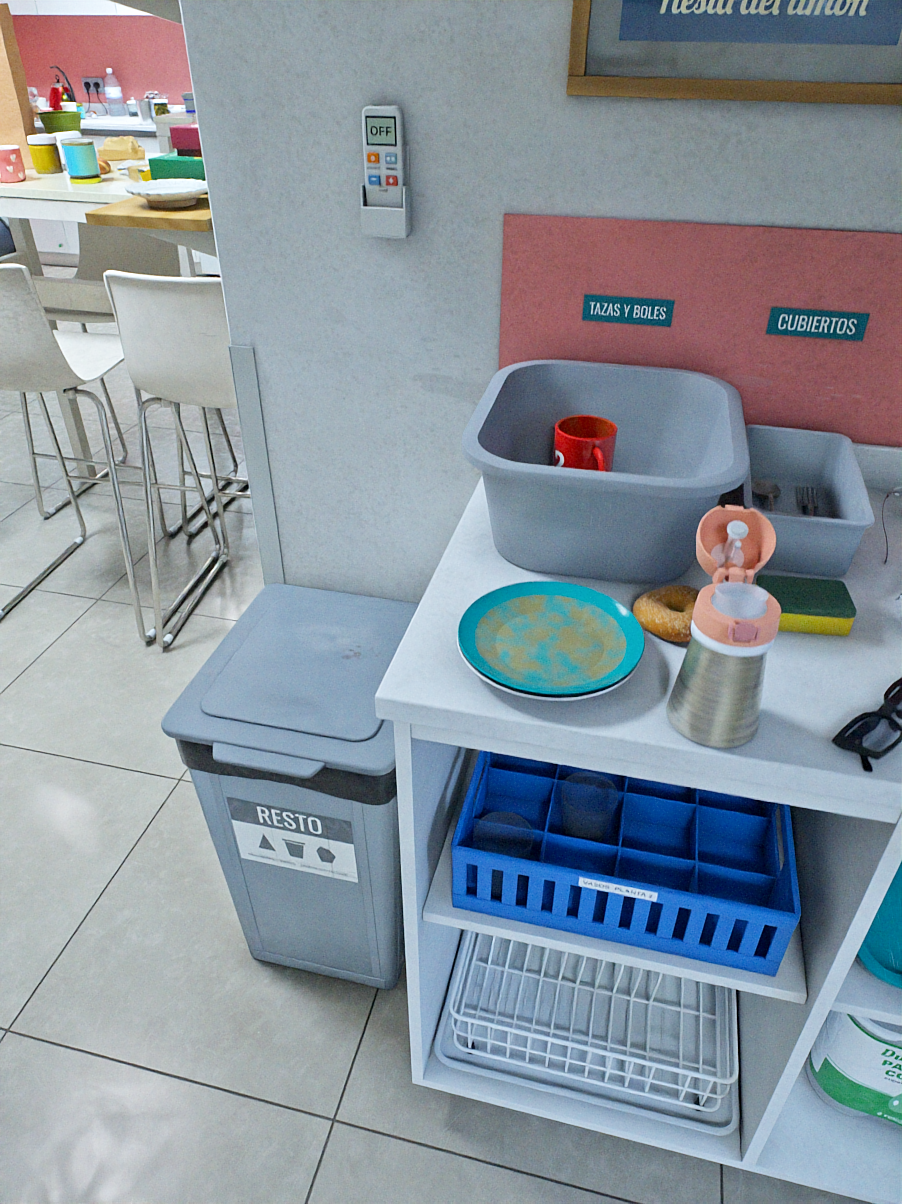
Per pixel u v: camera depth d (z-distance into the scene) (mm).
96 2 5082
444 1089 1292
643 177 1048
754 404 1166
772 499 1096
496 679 796
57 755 1995
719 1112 1251
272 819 1279
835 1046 1205
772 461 1175
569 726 784
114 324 4761
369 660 1299
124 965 1554
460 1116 1343
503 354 1211
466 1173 1277
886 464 1157
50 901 1666
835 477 1132
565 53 995
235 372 1335
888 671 851
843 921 899
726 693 731
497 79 1027
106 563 2690
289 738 1166
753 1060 1217
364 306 1227
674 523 913
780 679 840
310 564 1521
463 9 995
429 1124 1333
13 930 1613
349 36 1039
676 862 1081
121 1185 1262
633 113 1013
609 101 1012
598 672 822
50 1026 1460
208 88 1112
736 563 779
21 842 1784
